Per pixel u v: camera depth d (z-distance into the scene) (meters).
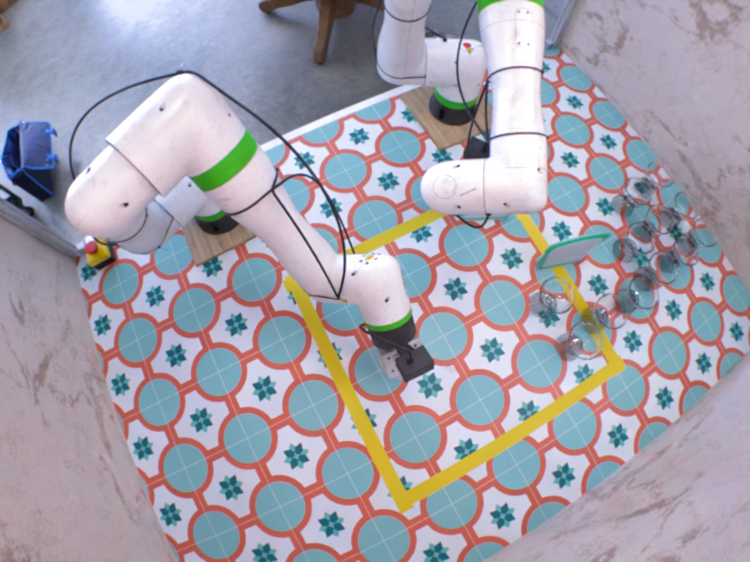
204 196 0.918
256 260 1.083
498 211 0.704
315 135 1.204
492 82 0.669
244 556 0.858
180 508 0.891
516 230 1.102
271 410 0.966
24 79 2.354
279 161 1.177
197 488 0.907
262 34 2.350
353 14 2.393
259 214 0.653
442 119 1.186
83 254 1.098
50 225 1.965
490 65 0.658
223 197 0.611
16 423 0.600
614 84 1.191
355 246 1.092
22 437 0.599
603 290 1.047
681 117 1.014
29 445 0.606
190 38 2.369
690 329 1.008
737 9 0.729
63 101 2.253
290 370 0.995
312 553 0.863
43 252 0.933
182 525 0.878
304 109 2.145
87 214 0.472
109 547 0.662
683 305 1.030
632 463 0.878
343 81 2.204
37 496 0.563
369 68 2.234
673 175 1.148
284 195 0.680
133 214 0.528
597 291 1.046
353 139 1.197
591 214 1.117
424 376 0.987
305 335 1.021
